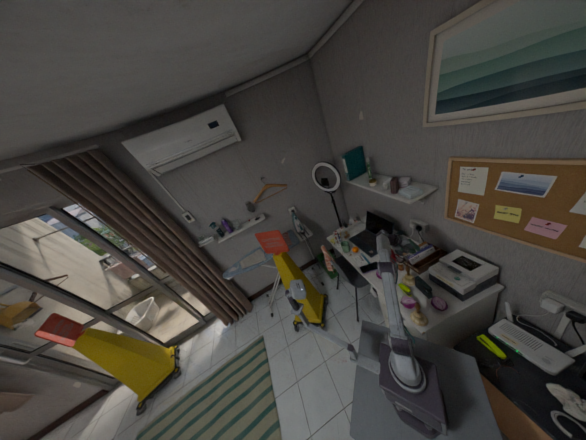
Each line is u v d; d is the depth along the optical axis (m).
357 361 0.903
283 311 2.318
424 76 0.968
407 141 1.203
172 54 0.773
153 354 2.121
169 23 0.615
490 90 0.794
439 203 1.219
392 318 0.767
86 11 0.499
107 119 1.219
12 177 1.483
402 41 0.994
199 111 1.617
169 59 0.798
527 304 1.114
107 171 1.471
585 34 0.624
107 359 1.870
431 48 0.885
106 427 2.141
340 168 2.166
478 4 0.739
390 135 1.297
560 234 0.842
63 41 0.561
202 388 1.995
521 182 0.843
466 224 1.120
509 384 0.995
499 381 1.007
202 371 2.136
